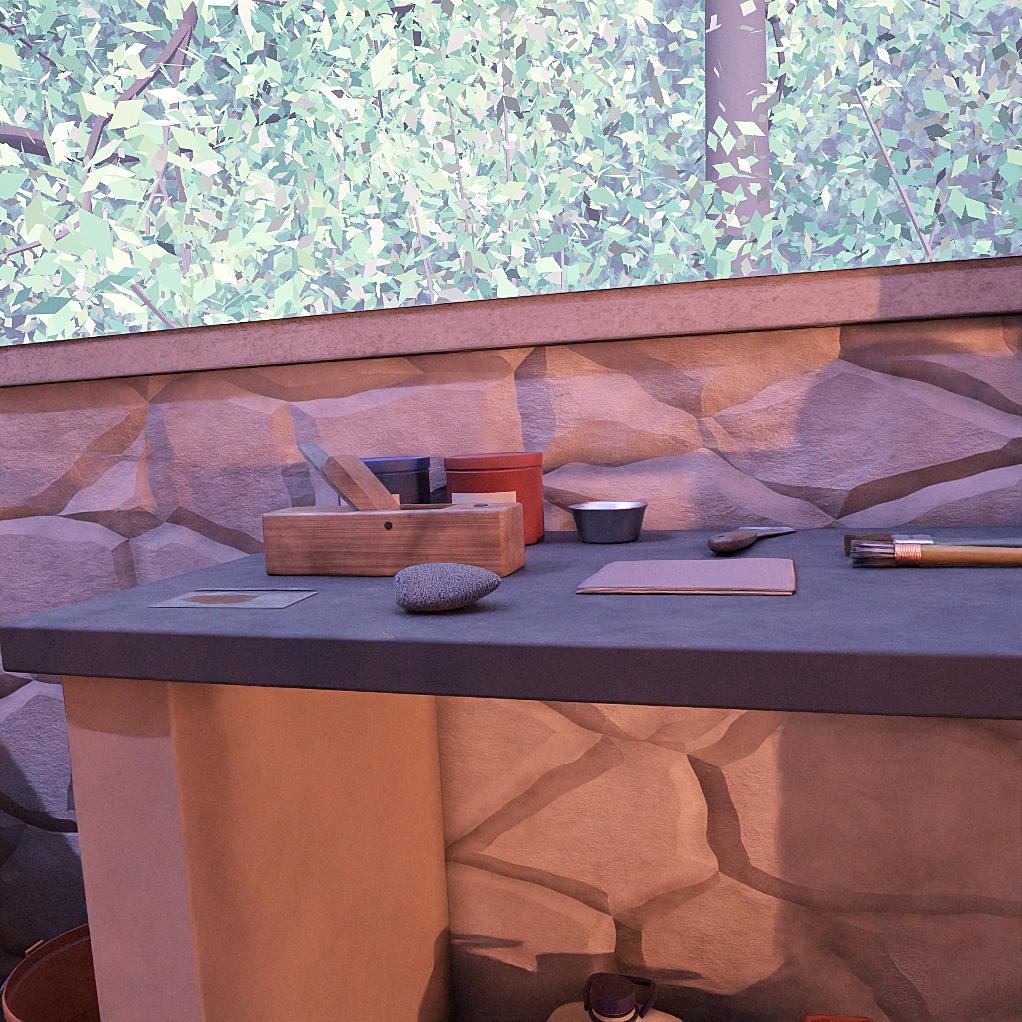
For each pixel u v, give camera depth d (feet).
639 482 3.736
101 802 2.491
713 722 3.724
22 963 3.909
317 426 4.148
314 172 9.186
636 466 3.733
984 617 1.961
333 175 10.139
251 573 3.078
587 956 3.997
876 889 3.596
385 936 3.545
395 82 9.131
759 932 3.756
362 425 4.080
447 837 4.142
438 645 2.028
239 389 4.250
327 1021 3.104
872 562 2.613
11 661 2.407
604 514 3.325
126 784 2.457
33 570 4.703
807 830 3.655
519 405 3.854
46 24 10.891
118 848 2.490
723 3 12.443
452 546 2.799
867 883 3.604
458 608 2.342
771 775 3.676
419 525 2.824
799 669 1.800
